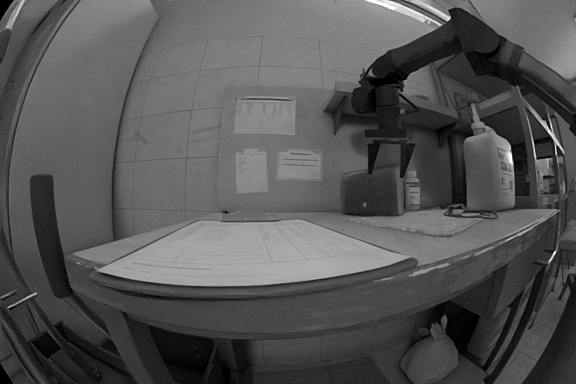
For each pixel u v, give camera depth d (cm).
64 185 30.8
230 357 60.4
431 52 24.8
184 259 12.2
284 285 9.6
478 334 43.1
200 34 62.5
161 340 51.3
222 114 61.3
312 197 64.0
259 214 38.1
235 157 61.6
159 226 59.5
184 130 61.4
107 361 18.0
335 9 70.3
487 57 14.8
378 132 39.0
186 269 10.4
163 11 59.7
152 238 19.0
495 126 57.4
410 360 44.7
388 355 57.7
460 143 75.5
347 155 65.8
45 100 17.2
